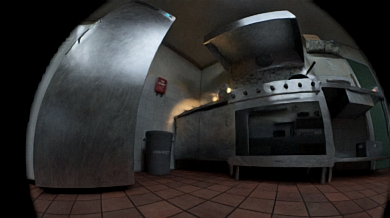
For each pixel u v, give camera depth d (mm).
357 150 481
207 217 346
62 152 195
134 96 530
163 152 1159
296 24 377
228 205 450
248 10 611
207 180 975
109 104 409
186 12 718
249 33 939
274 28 695
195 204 457
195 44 1539
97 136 374
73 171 251
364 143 329
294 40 762
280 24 572
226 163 1854
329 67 661
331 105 733
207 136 1362
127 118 513
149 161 1118
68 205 149
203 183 859
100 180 382
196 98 2182
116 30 231
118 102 453
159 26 509
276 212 336
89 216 180
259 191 615
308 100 560
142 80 554
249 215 346
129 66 451
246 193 597
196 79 2174
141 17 315
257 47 1206
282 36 793
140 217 292
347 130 675
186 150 1554
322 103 487
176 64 1685
